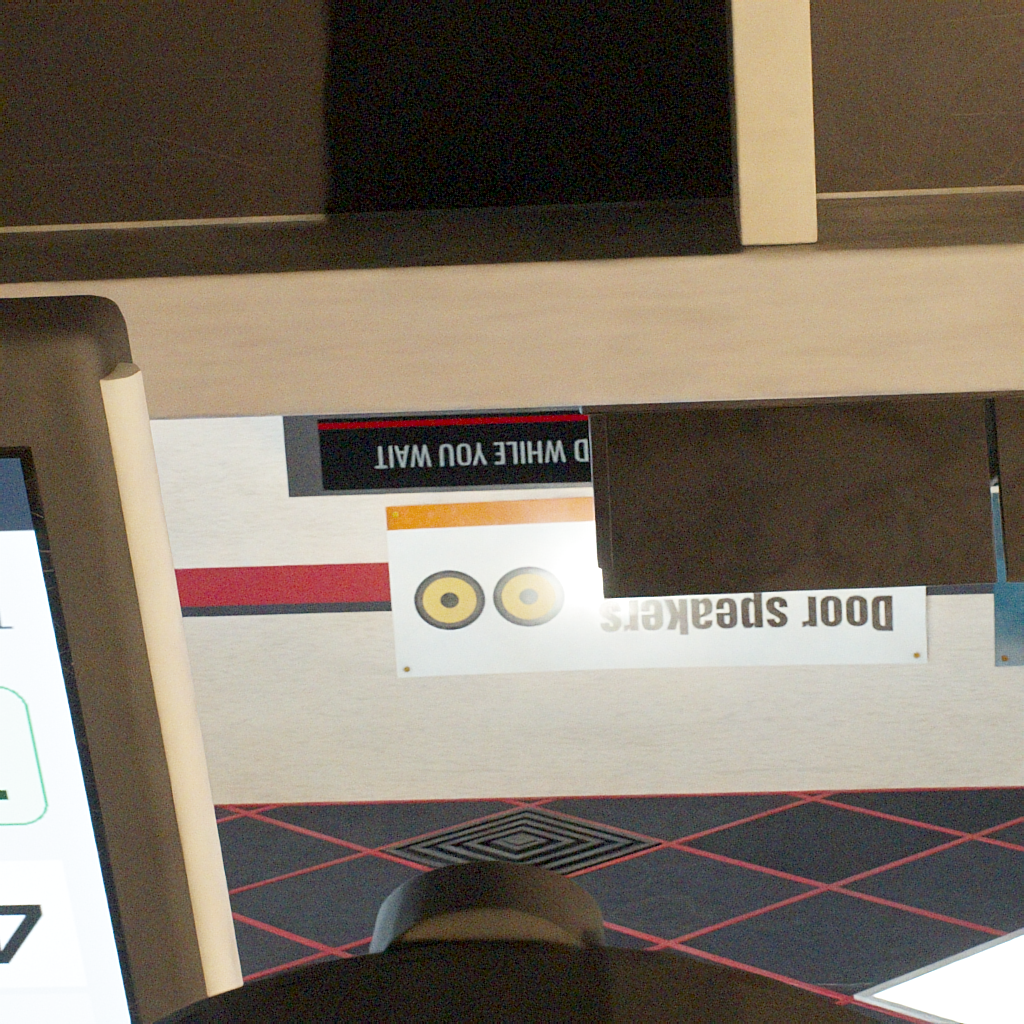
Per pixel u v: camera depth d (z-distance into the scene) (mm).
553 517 7869
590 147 797
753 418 660
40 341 417
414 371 614
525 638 7962
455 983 98
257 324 614
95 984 480
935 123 788
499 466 7424
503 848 7545
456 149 800
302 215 811
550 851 7504
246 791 8152
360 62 792
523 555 7903
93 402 421
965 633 7875
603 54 787
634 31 784
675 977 101
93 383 420
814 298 603
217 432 7889
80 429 423
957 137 789
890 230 657
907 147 791
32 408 421
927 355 604
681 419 661
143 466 429
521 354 611
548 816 7870
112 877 468
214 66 796
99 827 463
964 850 7376
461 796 8107
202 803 463
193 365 617
